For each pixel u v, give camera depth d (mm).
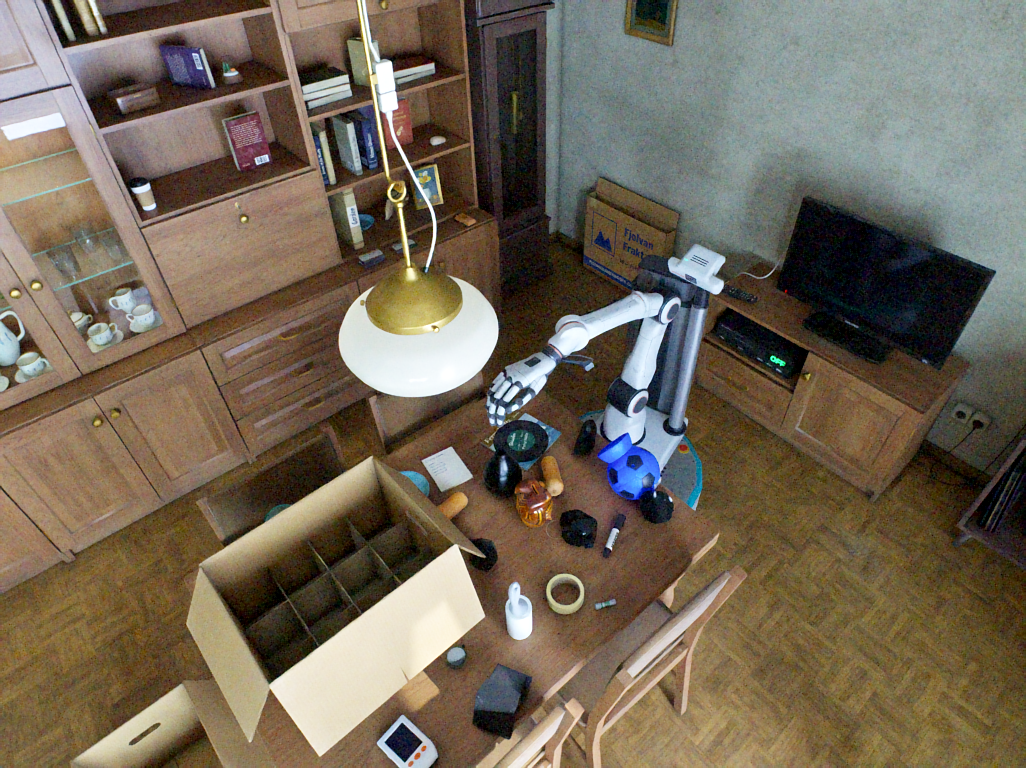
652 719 2063
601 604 1555
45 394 2246
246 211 2405
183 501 2750
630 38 3113
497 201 3404
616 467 1733
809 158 2683
